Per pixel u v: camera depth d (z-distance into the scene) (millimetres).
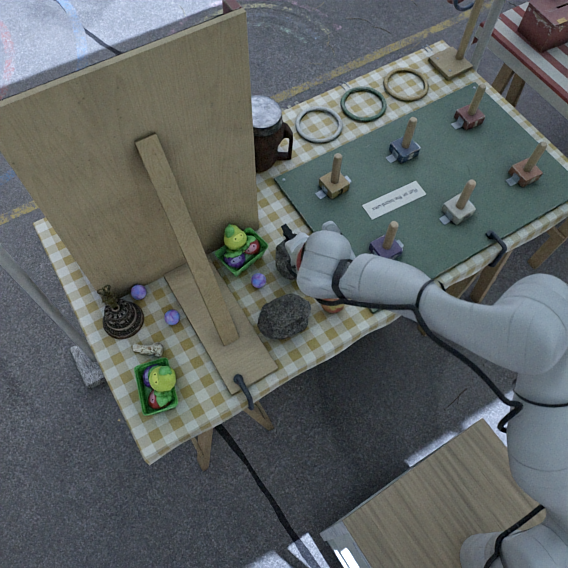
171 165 1025
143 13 2857
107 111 847
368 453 1863
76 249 1070
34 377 1971
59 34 2779
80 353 1966
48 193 916
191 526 1755
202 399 1193
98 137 878
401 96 1590
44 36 2771
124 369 1222
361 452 1864
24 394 1942
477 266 1365
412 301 697
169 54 825
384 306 720
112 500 1787
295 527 1757
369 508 1110
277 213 1414
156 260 1254
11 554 1713
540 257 2138
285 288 1317
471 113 1510
